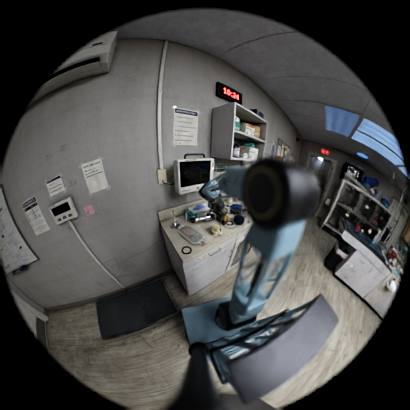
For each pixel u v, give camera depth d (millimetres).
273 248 149
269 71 408
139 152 610
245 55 283
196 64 380
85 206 519
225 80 567
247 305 214
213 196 518
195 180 770
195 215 980
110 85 234
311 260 1478
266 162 130
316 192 119
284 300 1008
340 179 1626
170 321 875
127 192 688
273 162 119
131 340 578
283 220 121
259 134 893
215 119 728
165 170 775
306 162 2633
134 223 827
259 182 148
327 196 2328
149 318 829
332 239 1873
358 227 703
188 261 669
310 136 1832
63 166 311
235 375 56
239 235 998
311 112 800
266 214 144
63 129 200
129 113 430
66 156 301
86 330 416
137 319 784
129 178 653
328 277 1074
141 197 772
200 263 826
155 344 615
